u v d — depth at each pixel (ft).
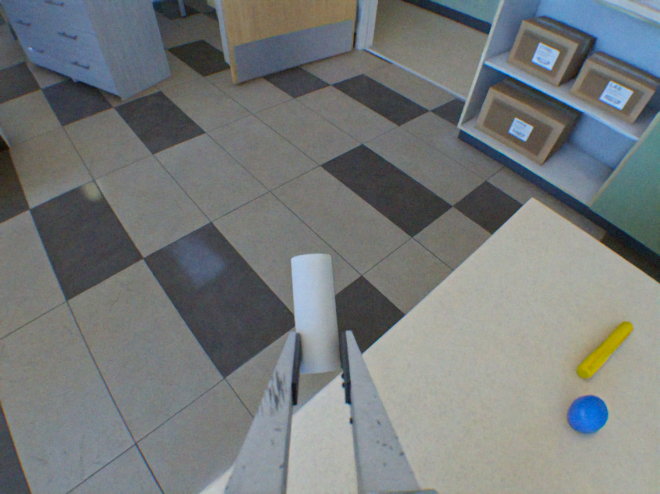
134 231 4.611
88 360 3.492
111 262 4.277
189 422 3.226
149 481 2.880
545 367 1.294
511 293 1.499
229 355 3.672
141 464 2.957
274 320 3.967
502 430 1.143
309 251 4.617
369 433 0.384
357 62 8.318
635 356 1.341
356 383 0.453
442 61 8.778
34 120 6.106
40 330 3.636
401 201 5.338
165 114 6.398
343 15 7.772
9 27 9.130
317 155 5.894
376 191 5.437
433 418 1.157
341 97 7.176
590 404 1.119
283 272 4.383
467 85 8.017
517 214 1.815
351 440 1.098
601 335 1.394
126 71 6.419
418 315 1.401
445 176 5.800
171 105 6.606
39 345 3.530
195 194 5.124
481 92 5.937
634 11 3.477
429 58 8.826
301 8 6.985
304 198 5.227
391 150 6.137
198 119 6.350
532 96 5.526
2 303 3.783
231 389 3.457
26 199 4.843
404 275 4.487
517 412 1.183
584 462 1.084
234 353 3.690
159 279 4.181
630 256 4.996
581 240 1.734
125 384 3.385
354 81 7.671
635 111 4.336
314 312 0.546
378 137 6.357
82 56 6.172
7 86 6.894
